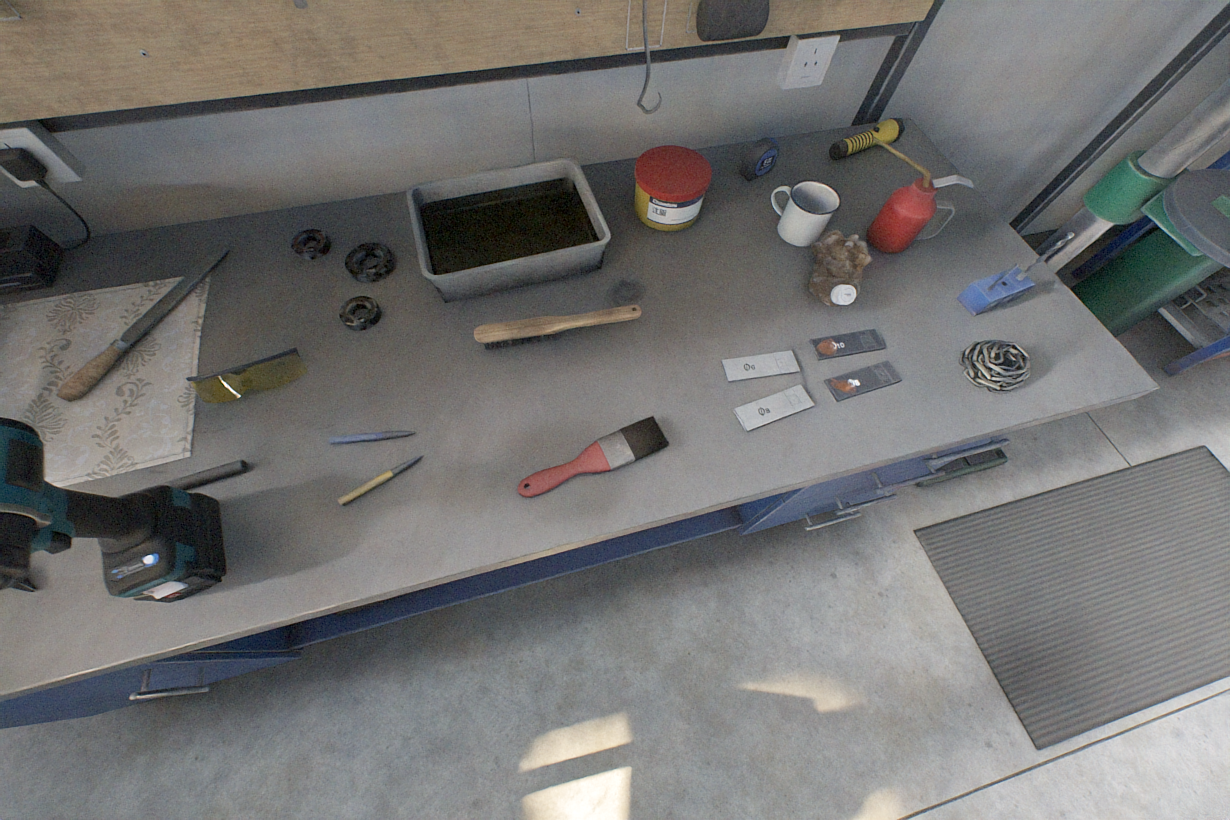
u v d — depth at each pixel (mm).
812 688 1282
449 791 1156
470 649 1301
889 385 740
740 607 1372
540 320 734
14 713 831
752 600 1382
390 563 594
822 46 851
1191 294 1773
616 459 651
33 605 560
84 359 717
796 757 1209
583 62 804
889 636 1348
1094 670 1316
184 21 605
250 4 608
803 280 837
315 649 1290
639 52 814
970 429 708
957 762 1214
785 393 720
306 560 592
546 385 721
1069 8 1110
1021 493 1562
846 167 988
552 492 643
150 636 548
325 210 883
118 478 634
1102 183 1013
